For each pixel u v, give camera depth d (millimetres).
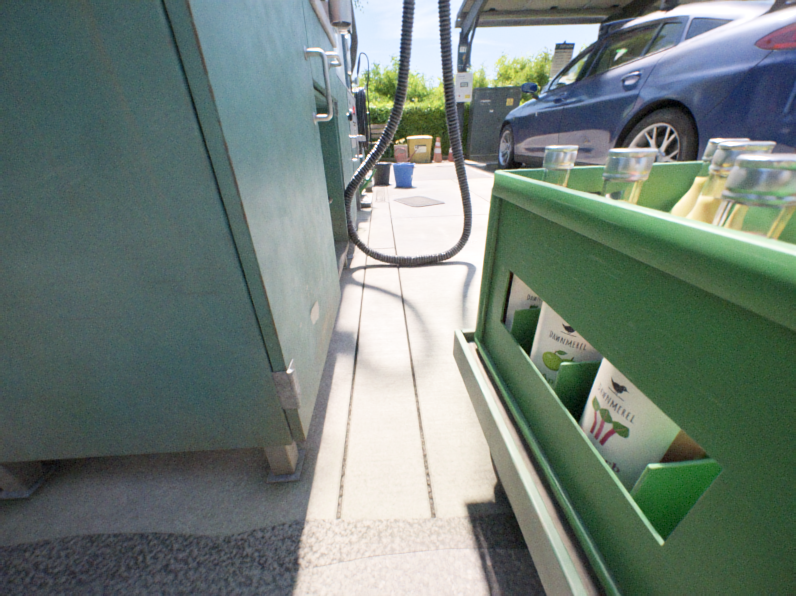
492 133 6730
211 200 315
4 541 485
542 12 5636
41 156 289
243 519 502
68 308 368
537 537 265
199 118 284
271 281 392
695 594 160
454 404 701
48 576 443
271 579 432
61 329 381
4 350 392
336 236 1419
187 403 451
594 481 233
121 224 323
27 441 475
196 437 487
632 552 201
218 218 324
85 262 341
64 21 245
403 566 440
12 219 316
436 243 1745
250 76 358
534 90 3760
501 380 395
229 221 330
